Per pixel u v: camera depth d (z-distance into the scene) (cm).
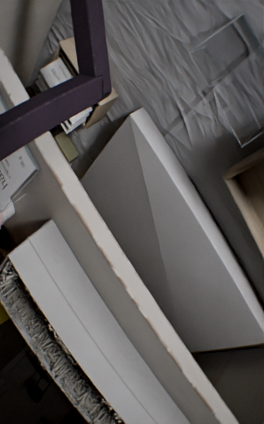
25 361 555.5
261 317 45.9
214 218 46.4
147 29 38.9
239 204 39.0
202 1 32.2
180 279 53.1
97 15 26.5
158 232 51.3
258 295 46.9
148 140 44.1
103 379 33.5
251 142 37.0
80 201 31.6
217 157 41.4
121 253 32.4
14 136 23.5
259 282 45.9
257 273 45.4
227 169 41.2
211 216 46.2
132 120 44.1
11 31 42.6
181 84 39.8
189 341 60.1
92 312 35.1
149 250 55.1
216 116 38.6
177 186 44.4
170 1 34.7
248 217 39.3
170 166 44.8
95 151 57.8
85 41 27.2
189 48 36.5
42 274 33.0
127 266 32.3
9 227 48.2
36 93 60.6
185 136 43.3
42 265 33.3
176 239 49.3
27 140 24.7
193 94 39.3
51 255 34.2
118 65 45.0
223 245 45.8
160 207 48.4
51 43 52.1
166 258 53.0
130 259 60.2
